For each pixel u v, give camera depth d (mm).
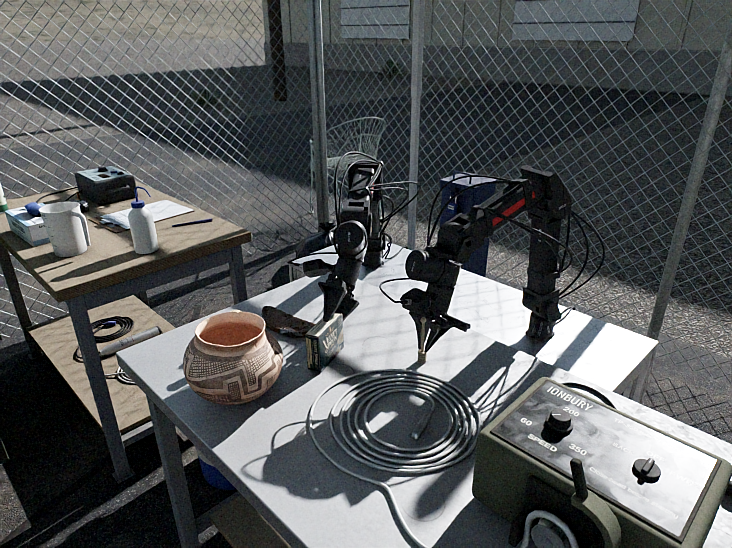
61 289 1458
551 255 1191
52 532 1611
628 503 624
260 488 820
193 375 934
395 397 1020
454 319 1068
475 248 1060
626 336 1321
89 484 1779
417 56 2358
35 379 2316
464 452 887
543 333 1293
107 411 1680
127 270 1577
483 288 1569
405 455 874
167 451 1294
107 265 1601
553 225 1156
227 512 1473
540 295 1228
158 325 2405
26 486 1774
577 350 1265
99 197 2133
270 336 1015
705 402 2145
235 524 1437
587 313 2816
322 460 873
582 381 1062
